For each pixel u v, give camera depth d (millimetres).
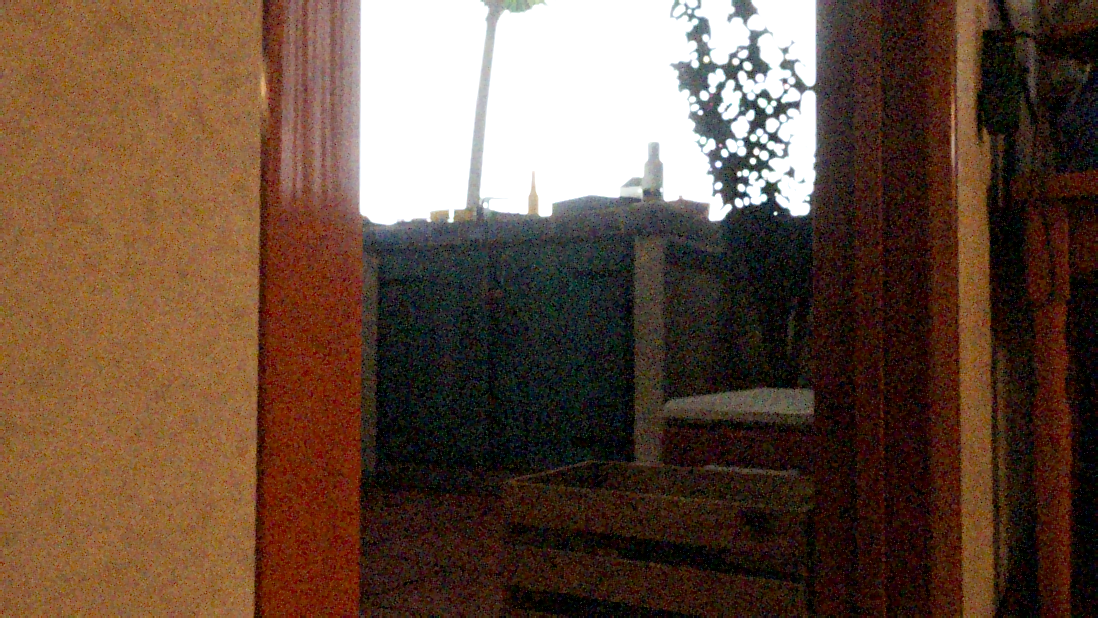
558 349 2721
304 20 184
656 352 2568
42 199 138
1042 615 1278
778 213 2307
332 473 189
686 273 2709
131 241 150
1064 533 1264
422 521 2428
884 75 1054
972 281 1146
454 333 2913
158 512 154
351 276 194
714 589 1222
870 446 1038
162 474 155
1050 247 1231
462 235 2882
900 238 1040
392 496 2817
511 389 2799
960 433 1031
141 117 152
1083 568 1954
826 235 1082
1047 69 2574
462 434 2886
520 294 2792
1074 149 1307
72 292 141
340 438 191
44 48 138
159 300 154
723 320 2971
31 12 137
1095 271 1263
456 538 2219
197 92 162
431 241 2941
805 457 1550
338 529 190
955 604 1001
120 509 148
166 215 156
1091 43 1321
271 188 176
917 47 1037
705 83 2385
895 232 1043
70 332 141
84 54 144
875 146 1045
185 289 159
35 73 137
